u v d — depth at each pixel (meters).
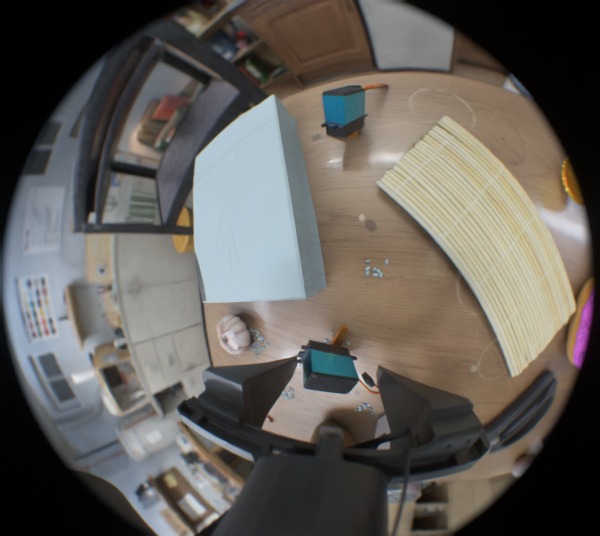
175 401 1.248
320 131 0.136
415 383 0.071
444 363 0.104
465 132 0.059
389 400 0.083
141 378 0.878
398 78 0.076
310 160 0.147
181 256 1.260
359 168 0.126
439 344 0.107
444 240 0.093
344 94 0.068
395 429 0.064
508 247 0.062
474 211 0.076
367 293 0.138
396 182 0.103
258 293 0.133
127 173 0.489
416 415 0.052
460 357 0.096
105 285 0.858
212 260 0.164
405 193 0.101
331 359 0.121
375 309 0.136
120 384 0.876
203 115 0.375
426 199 0.095
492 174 0.058
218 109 0.327
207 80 0.364
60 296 0.486
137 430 0.761
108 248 0.692
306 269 0.121
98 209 0.232
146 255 0.966
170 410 1.104
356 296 0.143
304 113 0.140
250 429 0.061
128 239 0.810
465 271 0.086
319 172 0.145
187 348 1.348
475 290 0.082
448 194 0.085
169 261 1.160
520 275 0.057
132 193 0.731
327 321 0.160
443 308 0.105
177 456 0.937
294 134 0.142
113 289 0.745
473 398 0.083
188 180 0.439
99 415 0.586
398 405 0.071
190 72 0.276
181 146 0.461
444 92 0.057
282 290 0.121
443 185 0.086
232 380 0.068
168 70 0.454
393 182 0.103
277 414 0.218
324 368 0.109
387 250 0.126
